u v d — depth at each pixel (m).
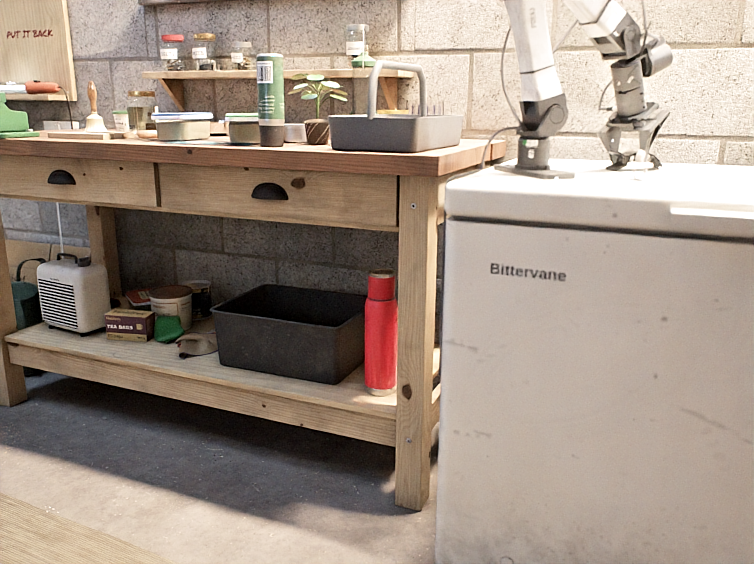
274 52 2.169
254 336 1.866
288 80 2.175
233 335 1.894
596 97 1.822
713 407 1.115
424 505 1.705
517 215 1.166
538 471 1.270
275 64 1.554
